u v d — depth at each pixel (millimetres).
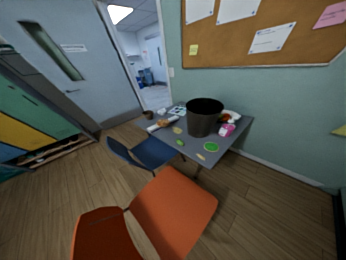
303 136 718
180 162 1249
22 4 869
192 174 1108
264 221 755
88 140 1733
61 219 888
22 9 880
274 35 506
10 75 939
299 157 832
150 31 3441
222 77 805
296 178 970
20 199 1067
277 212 789
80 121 1762
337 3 371
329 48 437
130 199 965
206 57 774
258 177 1015
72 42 1157
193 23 686
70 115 1620
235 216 794
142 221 535
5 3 824
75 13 1063
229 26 587
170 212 564
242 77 719
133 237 754
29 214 945
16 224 891
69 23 1073
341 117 549
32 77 1179
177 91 1251
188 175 1103
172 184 679
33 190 1136
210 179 1045
